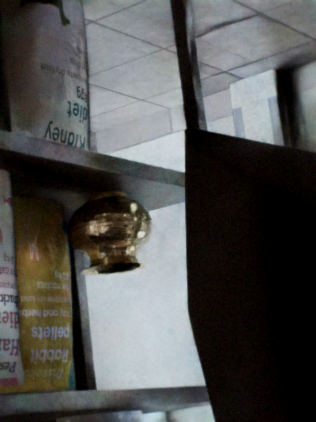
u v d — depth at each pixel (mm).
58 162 1707
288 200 64
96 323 3556
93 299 3573
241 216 78
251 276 76
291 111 3212
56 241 1939
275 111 3185
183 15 2105
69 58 2036
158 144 3484
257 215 72
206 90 3328
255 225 73
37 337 1867
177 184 1957
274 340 71
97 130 3604
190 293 106
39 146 1669
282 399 70
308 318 61
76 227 1901
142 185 1921
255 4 2710
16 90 1948
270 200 68
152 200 2046
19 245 1869
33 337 1860
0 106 2197
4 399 1492
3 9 1981
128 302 3489
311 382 62
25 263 1867
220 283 89
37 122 1951
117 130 3576
